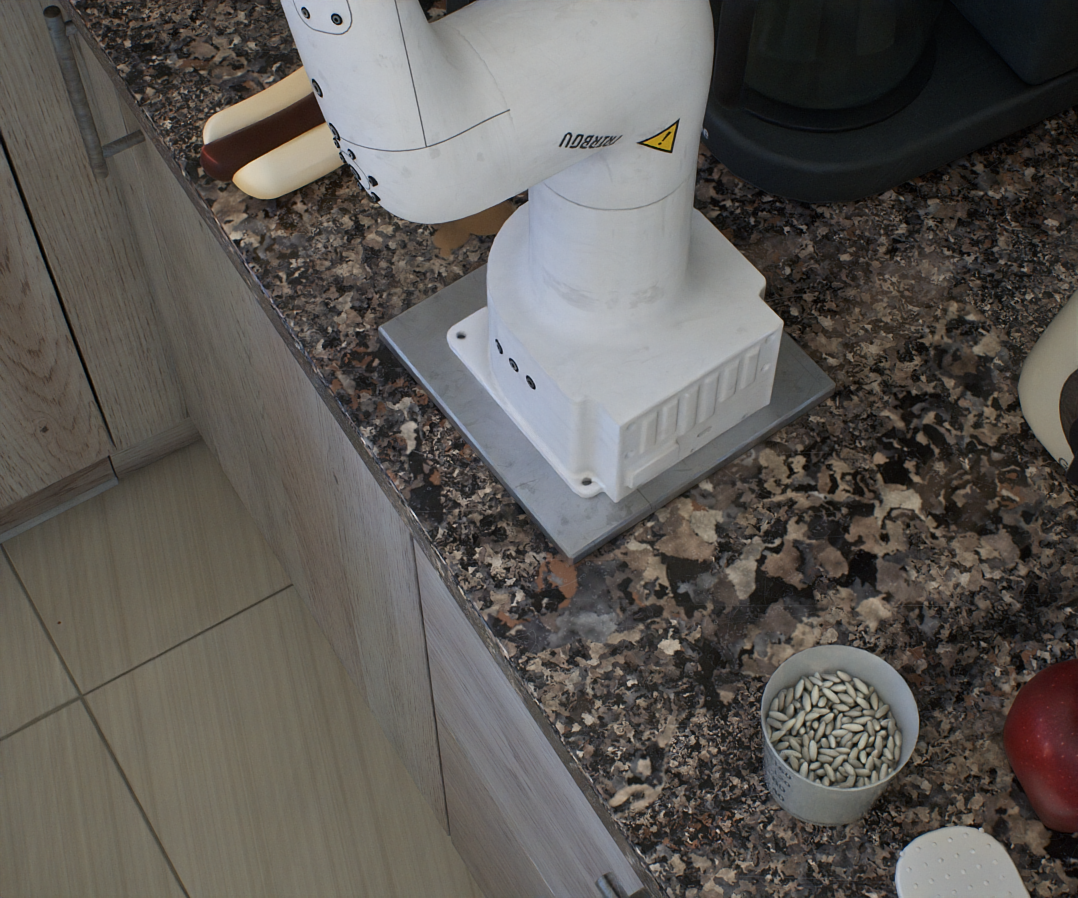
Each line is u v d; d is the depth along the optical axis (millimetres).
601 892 1012
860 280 1090
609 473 986
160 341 1832
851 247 1102
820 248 1102
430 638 1351
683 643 973
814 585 989
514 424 1030
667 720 951
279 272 1097
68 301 1718
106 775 1911
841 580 991
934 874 904
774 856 914
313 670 1968
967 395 1049
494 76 786
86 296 1726
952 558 997
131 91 1171
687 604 984
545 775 1220
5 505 1893
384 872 1855
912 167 1104
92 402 1846
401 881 1851
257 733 1932
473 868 1667
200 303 1561
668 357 960
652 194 880
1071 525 1006
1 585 2024
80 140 1577
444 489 1021
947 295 1084
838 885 907
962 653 968
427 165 780
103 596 2014
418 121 766
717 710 954
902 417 1042
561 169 828
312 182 1131
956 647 970
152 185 1503
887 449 1031
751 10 993
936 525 1007
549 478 1012
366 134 776
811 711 908
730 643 973
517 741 1249
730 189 1125
